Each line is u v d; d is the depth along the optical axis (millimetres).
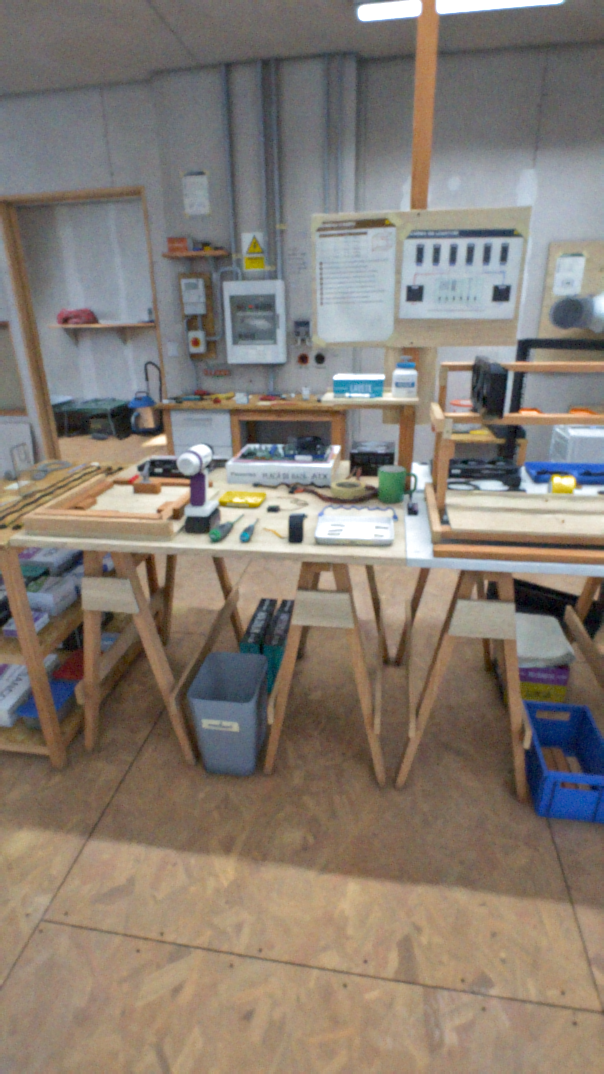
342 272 1434
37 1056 1021
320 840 1448
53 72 2823
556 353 3140
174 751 1757
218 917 1264
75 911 1280
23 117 3125
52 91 3051
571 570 1165
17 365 3732
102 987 1131
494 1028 1052
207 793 1598
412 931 1226
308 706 1948
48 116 3103
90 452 5730
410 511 1463
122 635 1893
